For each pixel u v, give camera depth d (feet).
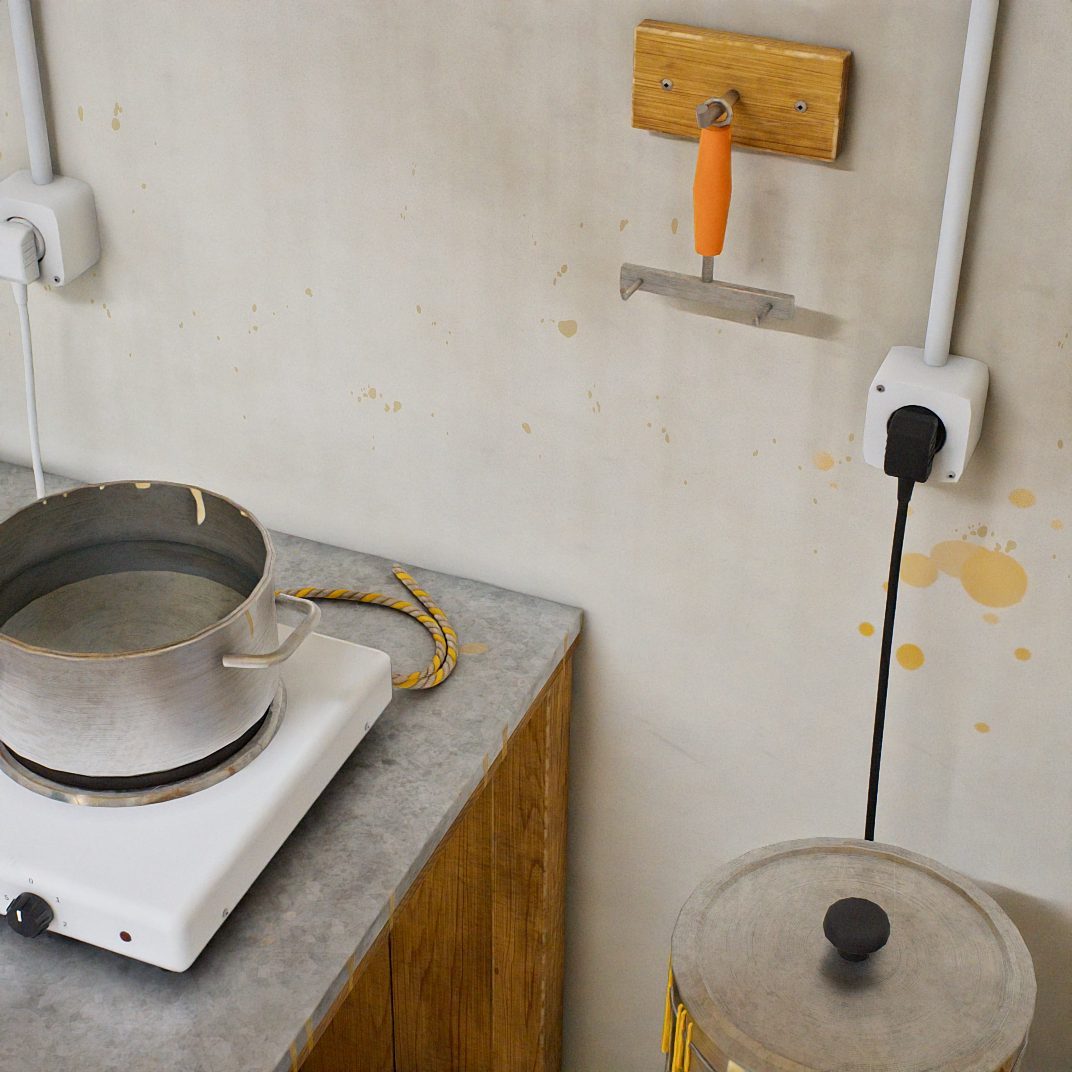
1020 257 4.351
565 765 5.565
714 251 4.403
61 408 5.684
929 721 5.085
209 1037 4.114
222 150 5.013
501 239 4.833
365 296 5.075
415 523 5.401
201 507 4.686
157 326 5.391
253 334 5.278
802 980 4.377
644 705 5.422
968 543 4.771
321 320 5.168
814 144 4.323
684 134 4.429
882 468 4.563
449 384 5.117
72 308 5.474
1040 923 5.285
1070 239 4.287
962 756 5.102
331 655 4.811
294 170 4.960
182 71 4.937
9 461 5.875
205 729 4.351
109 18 4.939
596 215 4.699
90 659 4.153
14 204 5.146
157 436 5.598
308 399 5.321
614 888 5.827
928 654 4.980
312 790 4.560
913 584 4.890
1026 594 4.782
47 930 4.352
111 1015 4.159
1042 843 5.147
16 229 5.128
